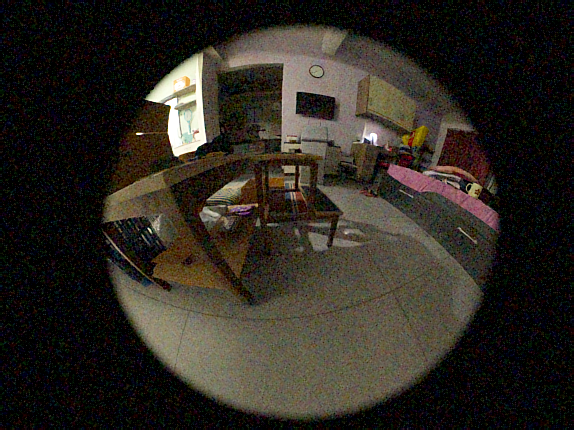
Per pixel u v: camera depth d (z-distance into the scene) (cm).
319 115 153.8
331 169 198.0
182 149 126.0
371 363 17.7
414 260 51.3
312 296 39.5
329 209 48.1
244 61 78.1
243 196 77.0
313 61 93.4
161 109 11.3
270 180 99.8
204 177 16.4
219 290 36.9
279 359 20.7
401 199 105.0
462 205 41.2
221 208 63.9
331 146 171.0
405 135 173.5
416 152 163.3
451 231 50.8
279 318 32.0
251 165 46.1
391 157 179.6
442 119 132.6
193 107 105.7
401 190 101.9
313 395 11.8
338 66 99.1
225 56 61.4
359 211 99.4
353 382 13.8
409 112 122.5
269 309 34.3
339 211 47.4
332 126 176.6
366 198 130.2
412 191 89.0
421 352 14.6
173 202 9.8
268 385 13.7
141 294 21.1
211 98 102.2
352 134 187.5
